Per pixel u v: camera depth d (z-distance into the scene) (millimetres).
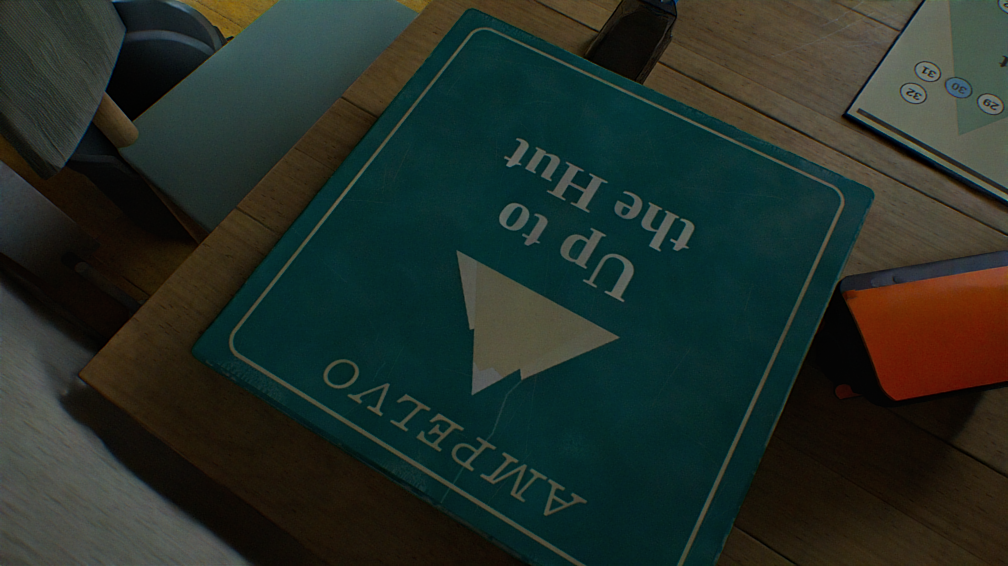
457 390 364
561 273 393
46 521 225
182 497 409
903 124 496
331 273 390
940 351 373
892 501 394
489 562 377
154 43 1184
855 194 417
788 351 376
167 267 1250
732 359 374
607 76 450
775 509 391
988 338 377
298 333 376
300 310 381
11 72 421
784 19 538
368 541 380
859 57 524
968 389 371
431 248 398
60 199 1303
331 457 398
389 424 356
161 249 1264
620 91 445
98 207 1297
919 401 370
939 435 409
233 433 403
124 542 258
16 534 199
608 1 543
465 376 367
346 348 373
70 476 292
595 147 427
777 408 363
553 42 525
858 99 504
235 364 368
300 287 386
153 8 1126
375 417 358
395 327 378
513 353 373
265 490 390
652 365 372
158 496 369
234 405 410
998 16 539
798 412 413
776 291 390
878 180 480
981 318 381
